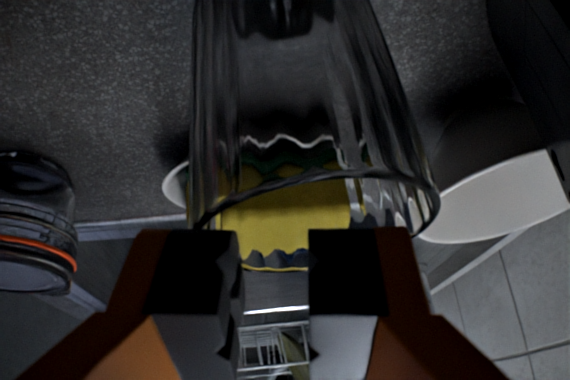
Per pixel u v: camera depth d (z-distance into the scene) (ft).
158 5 0.502
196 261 0.180
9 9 0.462
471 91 0.730
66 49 0.540
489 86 0.720
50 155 0.758
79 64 0.569
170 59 0.589
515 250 1.552
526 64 0.461
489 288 1.751
